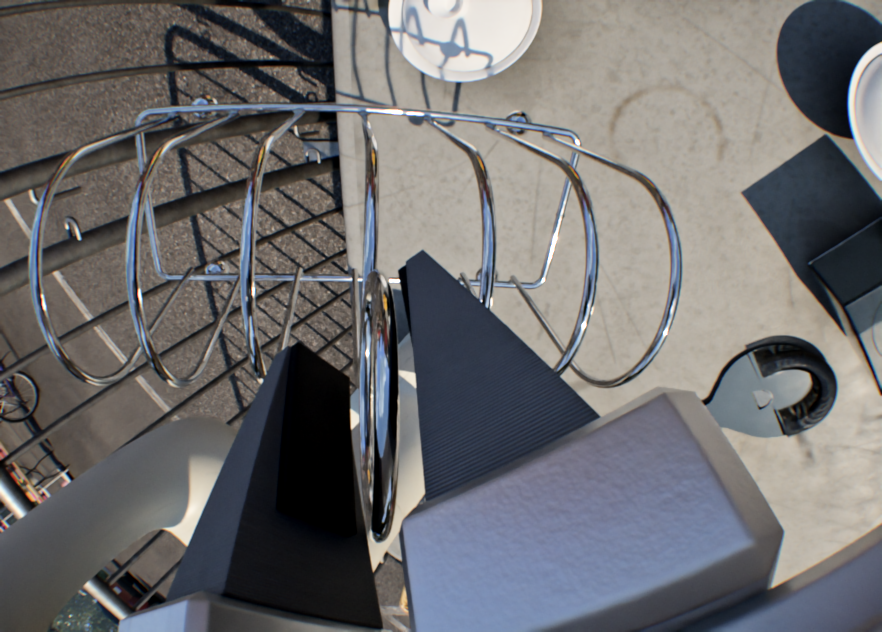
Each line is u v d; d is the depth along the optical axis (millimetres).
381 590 2670
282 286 946
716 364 320
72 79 425
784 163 223
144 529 209
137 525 199
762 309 281
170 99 1323
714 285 291
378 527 59
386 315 57
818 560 355
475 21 219
